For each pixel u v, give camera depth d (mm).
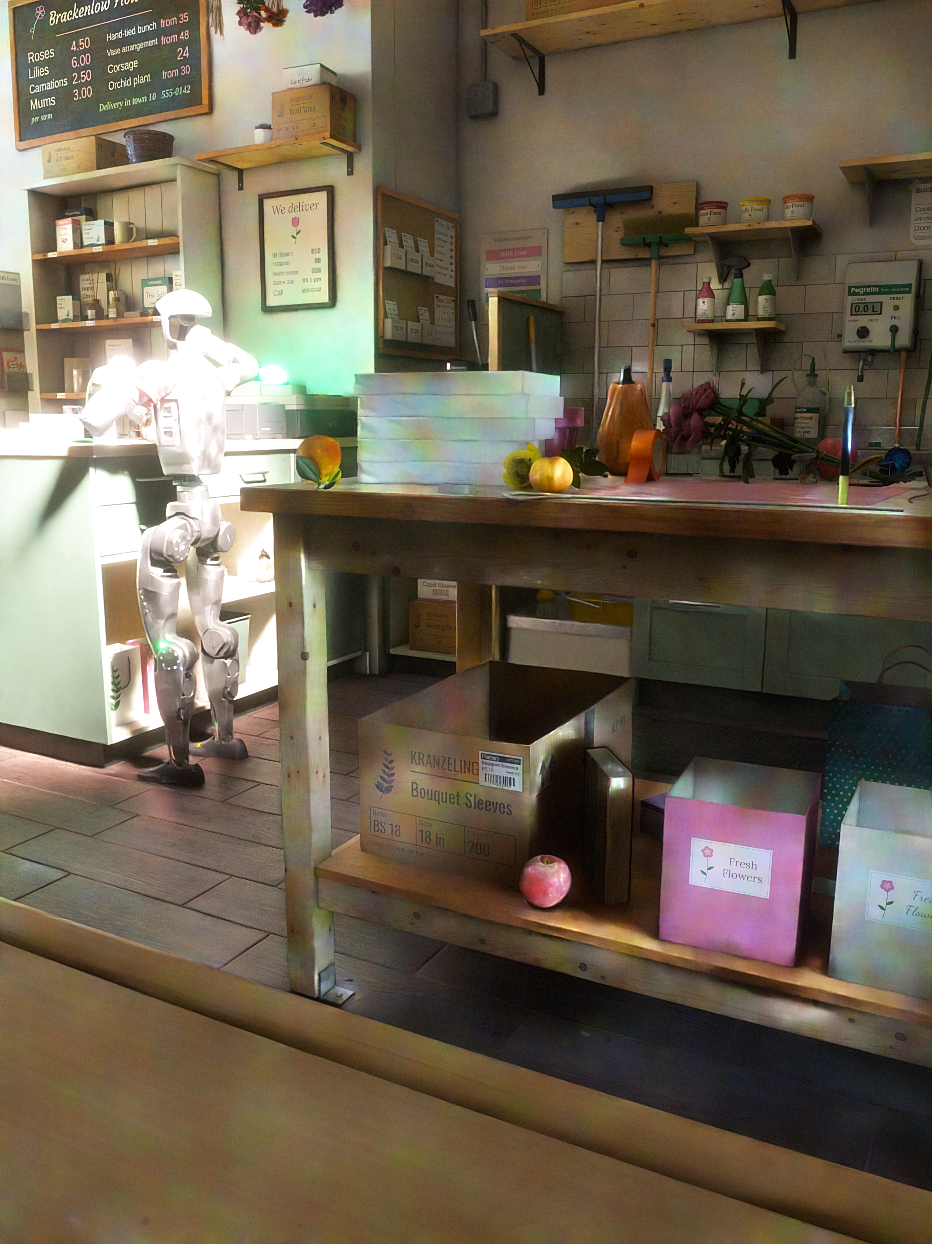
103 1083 128
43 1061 132
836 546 1239
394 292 3836
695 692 3498
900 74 3387
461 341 4327
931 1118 1448
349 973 1847
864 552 1225
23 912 172
